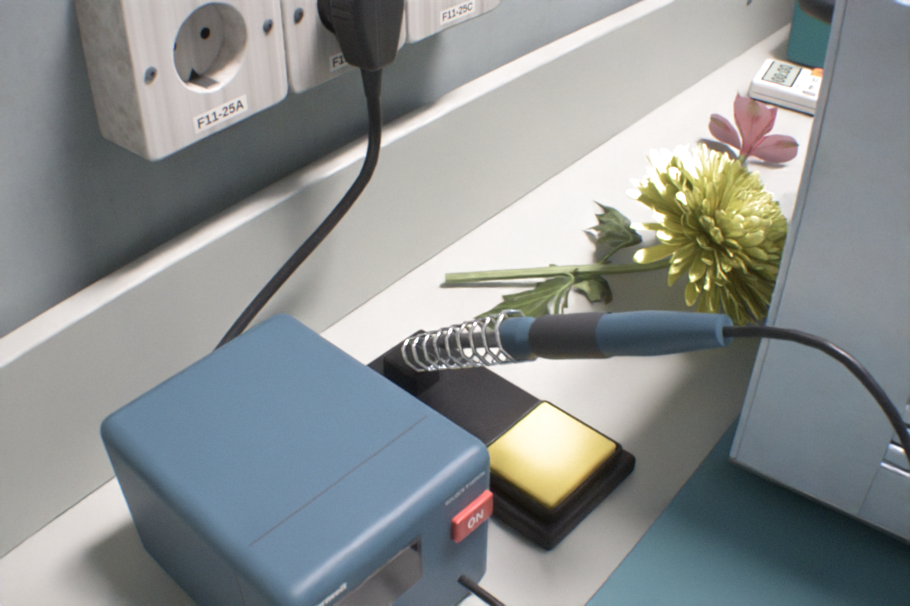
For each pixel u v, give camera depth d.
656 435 0.472
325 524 0.315
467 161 0.581
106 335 0.407
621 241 0.577
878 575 0.389
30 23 0.338
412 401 0.364
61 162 0.380
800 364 0.376
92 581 0.396
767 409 0.400
